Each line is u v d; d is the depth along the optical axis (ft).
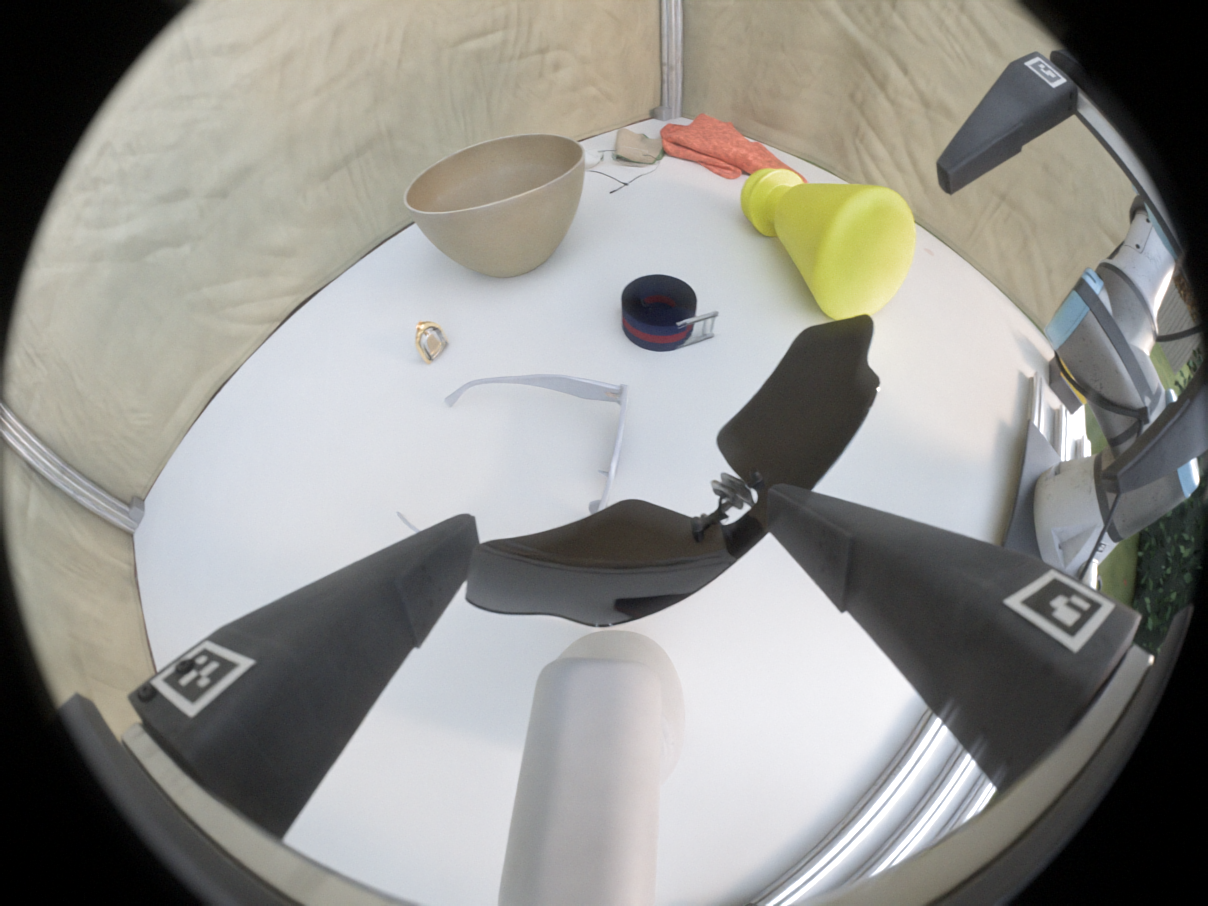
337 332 1.307
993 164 0.165
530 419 1.063
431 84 1.127
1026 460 0.799
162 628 0.760
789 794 0.597
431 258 1.446
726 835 0.565
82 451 0.583
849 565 0.184
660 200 1.525
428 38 0.916
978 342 1.125
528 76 1.401
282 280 1.298
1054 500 0.633
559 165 1.232
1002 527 0.803
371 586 0.175
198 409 1.213
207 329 1.071
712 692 0.739
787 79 1.406
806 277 1.057
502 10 0.985
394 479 1.009
